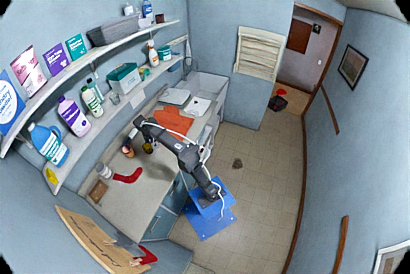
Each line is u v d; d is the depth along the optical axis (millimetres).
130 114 1218
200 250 1334
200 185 713
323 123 1647
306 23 1936
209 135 1925
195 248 1351
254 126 2373
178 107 1435
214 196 801
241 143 2265
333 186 1039
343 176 927
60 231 241
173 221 1418
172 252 914
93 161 931
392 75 326
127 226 757
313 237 959
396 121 339
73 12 358
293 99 3016
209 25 1400
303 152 2112
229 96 2133
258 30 1224
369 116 686
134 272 312
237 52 1493
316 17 1705
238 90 1984
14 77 205
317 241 861
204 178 694
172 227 1512
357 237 421
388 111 431
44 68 375
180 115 1373
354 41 795
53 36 334
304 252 942
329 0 797
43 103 442
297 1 1109
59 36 370
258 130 2425
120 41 581
